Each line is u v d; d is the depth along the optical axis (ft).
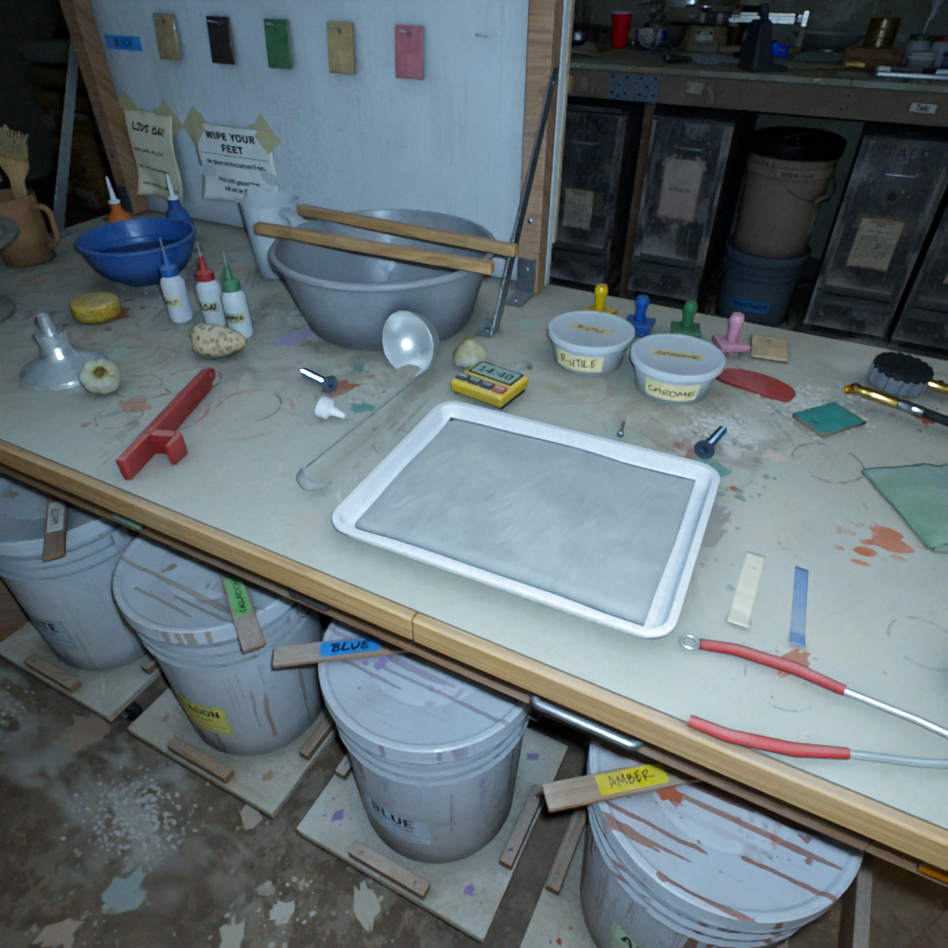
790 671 1.772
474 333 3.390
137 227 4.062
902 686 1.766
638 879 2.474
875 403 2.867
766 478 2.459
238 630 3.158
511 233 3.764
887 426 2.728
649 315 3.557
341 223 3.557
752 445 2.624
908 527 2.251
